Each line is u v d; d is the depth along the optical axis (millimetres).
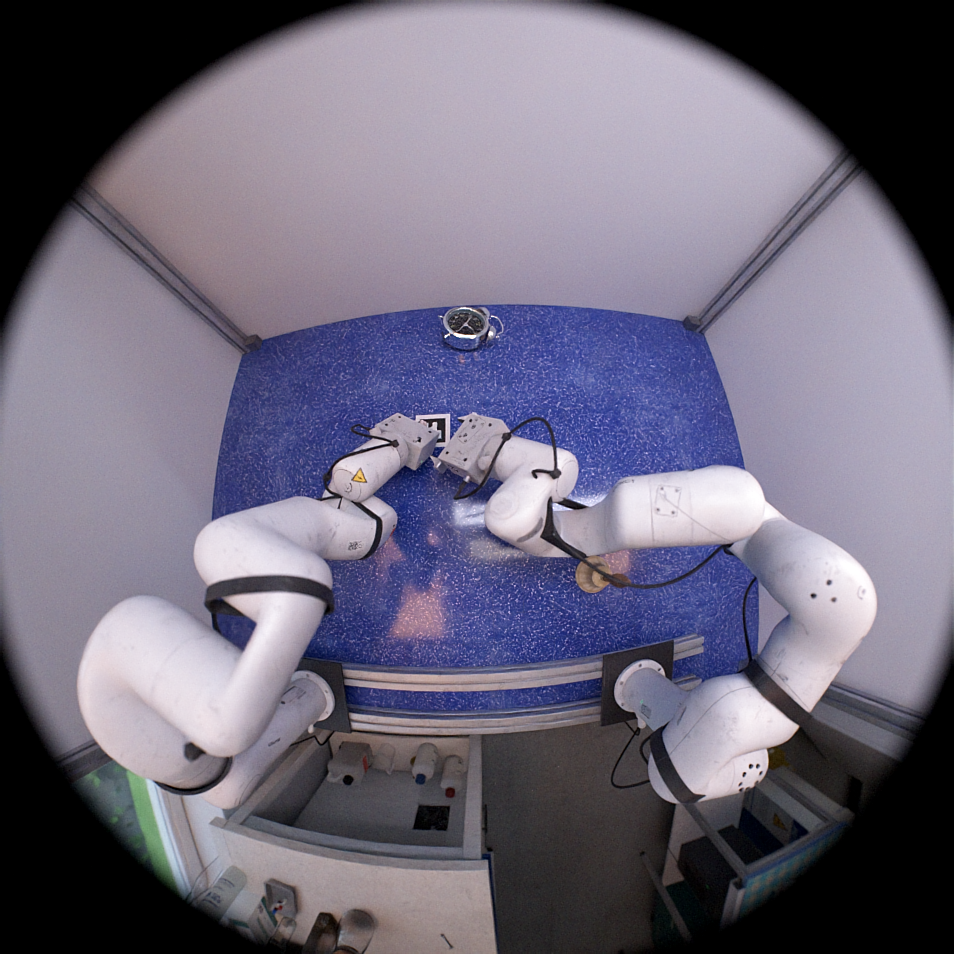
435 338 698
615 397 664
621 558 594
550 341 695
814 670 161
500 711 525
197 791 147
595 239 491
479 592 586
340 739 1034
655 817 1036
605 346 693
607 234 473
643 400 663
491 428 473
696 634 541
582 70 186
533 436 646
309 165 294
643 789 1089
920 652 183
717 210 354
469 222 463
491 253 547
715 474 237
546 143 297
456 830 687
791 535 201
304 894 343
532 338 696
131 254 293
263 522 236
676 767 215
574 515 420
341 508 444
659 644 513
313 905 335
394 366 684
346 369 686
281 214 368
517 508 346
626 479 301
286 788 714
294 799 726
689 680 506
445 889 364
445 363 683
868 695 240
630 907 867
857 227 213
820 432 389
